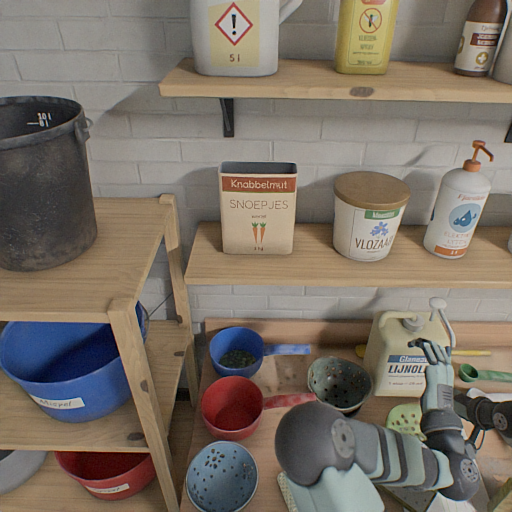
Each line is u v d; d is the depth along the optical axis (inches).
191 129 35.96
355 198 32.72
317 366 45.06
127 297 27.22
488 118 35.07
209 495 35.73
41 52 32.28
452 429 23.88
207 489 36.10
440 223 35.28
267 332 50.45
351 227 34.33
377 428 19.72
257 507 35.82
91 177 38.85
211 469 37.17
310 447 16.26
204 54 25.86
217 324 49.68
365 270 35.11
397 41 31.57
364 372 43.83
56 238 28.41
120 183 39.21
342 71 27.61
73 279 28.71
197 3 24.25
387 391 44.30
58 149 25.51
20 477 47.90
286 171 34.61
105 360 43.65
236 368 47.45
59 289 27.80
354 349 51.01
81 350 44.74
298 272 34.76
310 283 34.29
